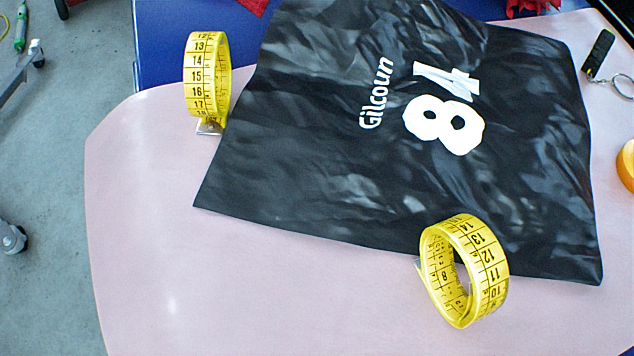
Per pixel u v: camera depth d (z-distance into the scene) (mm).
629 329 262
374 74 361
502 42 392
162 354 258
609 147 344
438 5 378
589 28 423
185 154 327
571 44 410
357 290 279
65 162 1459
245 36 396
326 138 325
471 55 378
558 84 361
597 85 382
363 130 335
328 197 300
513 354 257
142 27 403
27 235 1310
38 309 1187
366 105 352
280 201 305
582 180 317
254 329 264
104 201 326
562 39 413
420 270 285
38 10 1913
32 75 1679
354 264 288
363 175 304
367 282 282
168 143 331
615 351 255
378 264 288
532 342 261
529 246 292
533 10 436
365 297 277
